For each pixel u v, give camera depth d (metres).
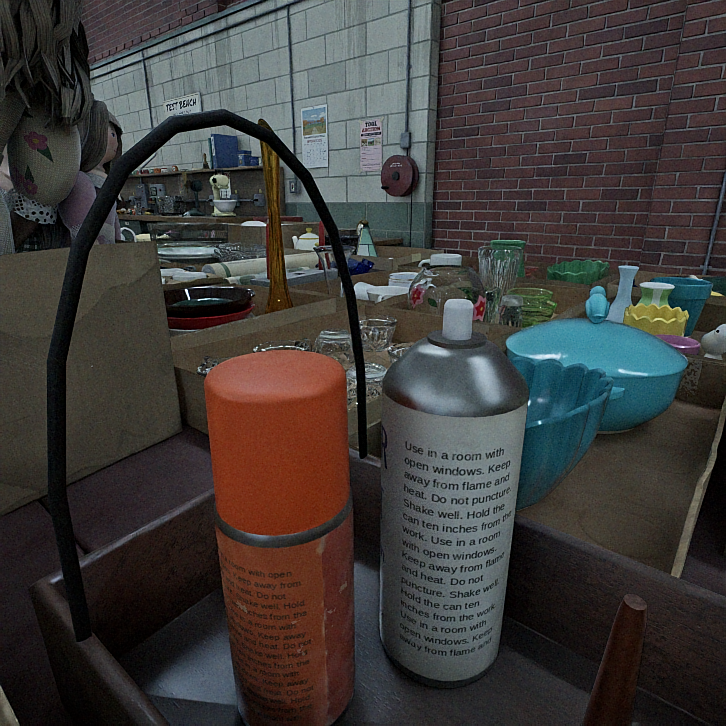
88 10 5.859
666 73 2.454
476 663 0.234
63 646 0.199
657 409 0.474
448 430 0.190
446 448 0.193
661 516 0.373
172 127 0.175
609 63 2.600
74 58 0.347
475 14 2.980
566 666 0.249
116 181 0.164
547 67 2.801
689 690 0.223
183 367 0.585
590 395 0.428
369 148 3.608
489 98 3.053
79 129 0.426
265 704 0.202
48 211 0.391
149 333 0.464
